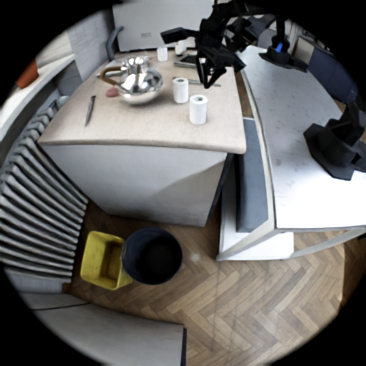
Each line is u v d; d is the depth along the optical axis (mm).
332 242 553
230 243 958
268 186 387
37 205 641
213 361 693
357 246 990
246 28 329
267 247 937
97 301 899
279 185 353
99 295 922
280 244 940
